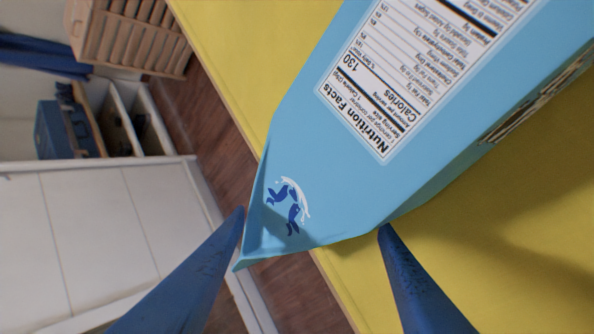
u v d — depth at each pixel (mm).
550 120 147
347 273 230
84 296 1194
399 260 136
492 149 164
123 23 1507
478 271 172
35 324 1060
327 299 1365
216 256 130
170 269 1464
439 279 186
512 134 158
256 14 275
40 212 1281
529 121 153
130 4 1451
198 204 1805
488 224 167
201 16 330
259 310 1605
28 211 1257
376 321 217
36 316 1074
